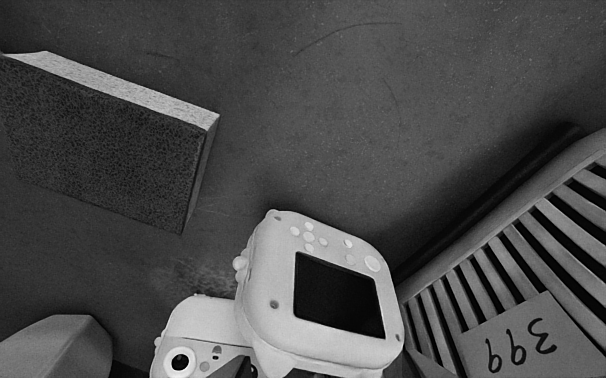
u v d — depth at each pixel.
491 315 0.125
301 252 0.156
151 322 0.286
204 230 0.204
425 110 0.152
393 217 0.196
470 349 0.124
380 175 0.177
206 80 0.144
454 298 0.152
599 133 0.129
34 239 0.215
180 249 0.217
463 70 0.138
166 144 0.130
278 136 0.162
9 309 0.279
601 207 0.110
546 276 0.113
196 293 0.250
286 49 0.135
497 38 0.128
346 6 0.123
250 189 0.183
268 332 0.117
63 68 0.122
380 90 0.147
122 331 0.302
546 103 0.147
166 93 0.147
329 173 0.176
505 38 0.128
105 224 0.203
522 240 0.130
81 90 0.114
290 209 0.192
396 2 0.122
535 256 0.121
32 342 0.241
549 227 0.124
